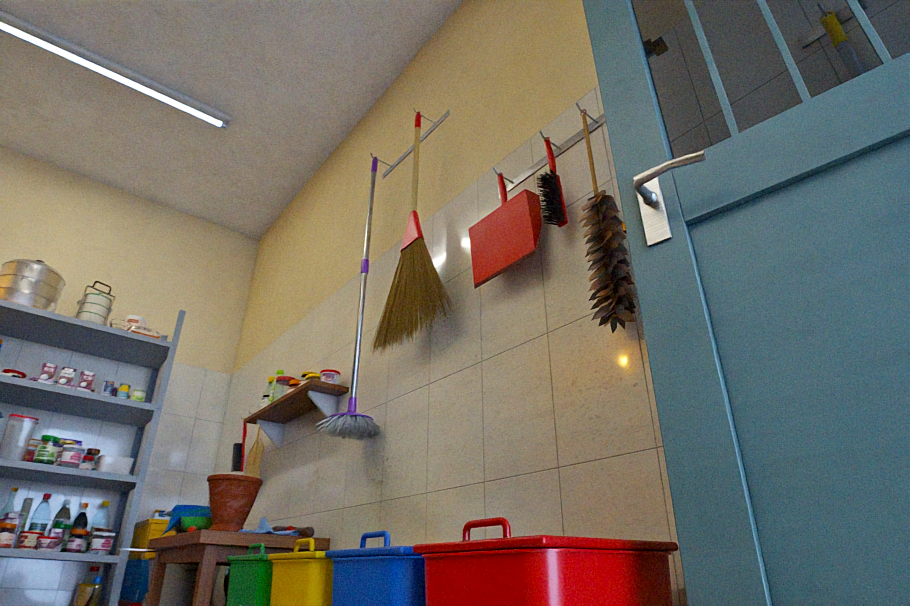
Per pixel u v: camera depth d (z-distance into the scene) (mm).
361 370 2087
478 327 1579
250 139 3127
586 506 1107
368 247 2150
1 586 2444
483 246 1543
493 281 1587
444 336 1705
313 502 2085
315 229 3045
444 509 1459
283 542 1744
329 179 3115
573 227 1385
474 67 2088
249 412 2804
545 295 1394
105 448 2943
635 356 1122
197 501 3146
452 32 2356
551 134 1573
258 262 3865
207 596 1573
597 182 1363
